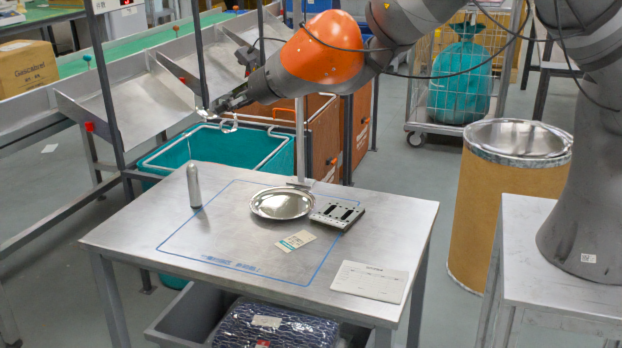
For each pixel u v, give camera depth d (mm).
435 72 3382
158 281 2333
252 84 1051
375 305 1059
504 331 1052
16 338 1977
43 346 1993
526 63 4565
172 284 2247
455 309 2143
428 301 2188
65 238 2652
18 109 1849
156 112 2269
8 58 1987
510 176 1932
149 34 3155
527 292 1030
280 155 2132
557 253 1112
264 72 1040
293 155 2264
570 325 1002
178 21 3399
